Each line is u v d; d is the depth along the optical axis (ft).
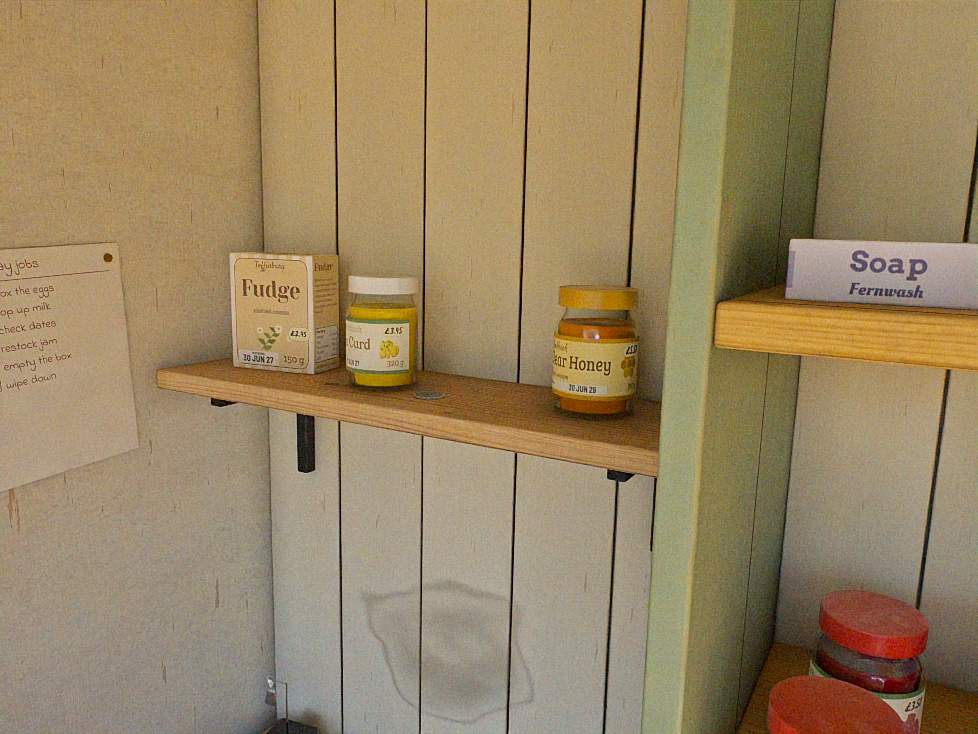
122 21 2.436
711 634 1.464
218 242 2.855
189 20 2.646
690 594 1.284
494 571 2.723
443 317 2.676
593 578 2.536
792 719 1.322
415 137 2.631
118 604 2.651
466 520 2.750
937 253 1.173
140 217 2.565
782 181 1.598
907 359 1.087
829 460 2.117
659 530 1.290
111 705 2.670
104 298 2.476
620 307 2.033
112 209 2.475
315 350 2.596
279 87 2.885
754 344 1.185
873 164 1.964
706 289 1.196
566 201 2.394
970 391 1.932
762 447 1.738
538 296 2.487
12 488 2.294
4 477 2.263
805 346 1.150
